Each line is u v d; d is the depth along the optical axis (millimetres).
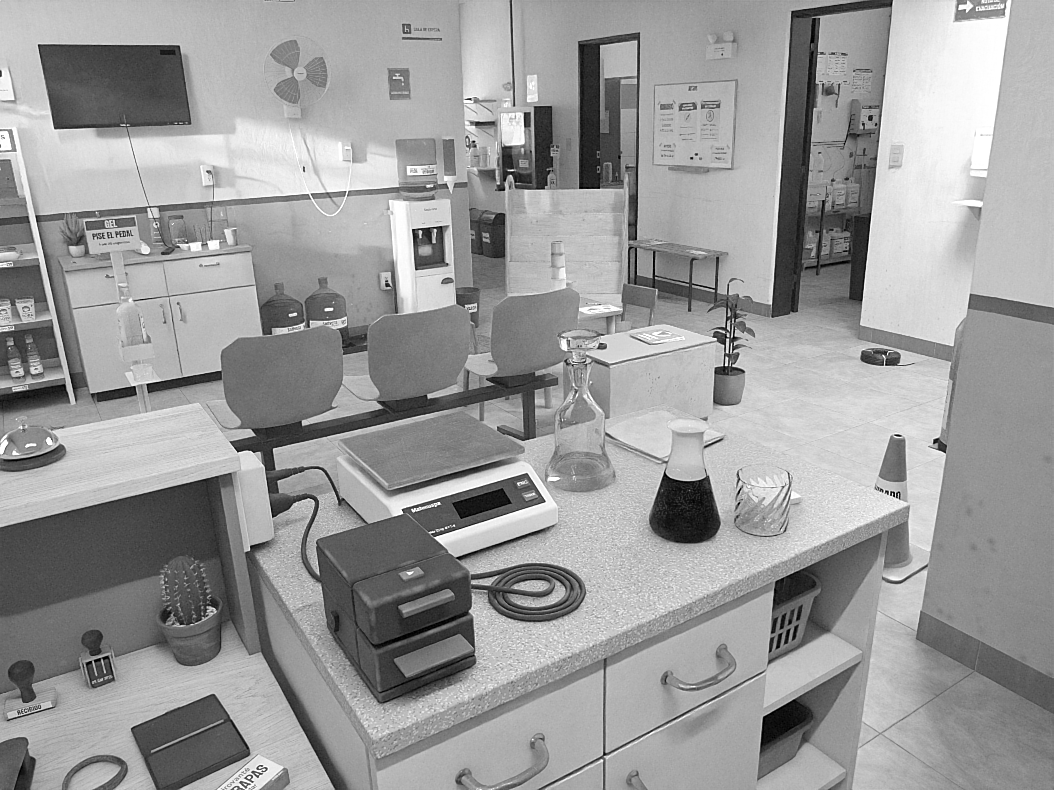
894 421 4076
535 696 949
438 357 3217
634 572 1112
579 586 1083
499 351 3385
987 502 2130
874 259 5306
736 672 1159
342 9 5181
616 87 9992
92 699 1112
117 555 1165
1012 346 1994
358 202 5578
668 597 1052
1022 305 1954
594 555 1158
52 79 4369
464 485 1201
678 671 1085
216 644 1190
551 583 1078
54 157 4547
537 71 8044
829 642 1420
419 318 3087
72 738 1041
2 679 1123
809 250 7568
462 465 1203
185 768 976
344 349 5465
